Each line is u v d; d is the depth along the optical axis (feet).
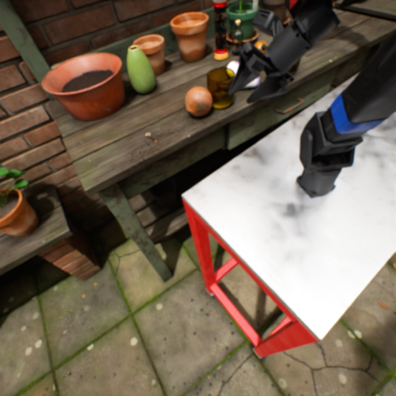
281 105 2.578
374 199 1.416
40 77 2.451
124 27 2.777
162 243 4.405
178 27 2.495
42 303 3.986
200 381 3.128
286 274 1.214
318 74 2.469
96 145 2.064
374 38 2.658
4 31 2.263
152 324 3.600
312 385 2.973
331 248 1.268
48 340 3.637
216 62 2.746
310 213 1.409
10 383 3.353
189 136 2.001
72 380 3.291
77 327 3.696
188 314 3.627
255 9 2.733
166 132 2.063
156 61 2.568
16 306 4.012
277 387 3.004
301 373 3.056
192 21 2.746
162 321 3.609
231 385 3.065
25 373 3.406
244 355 3.241
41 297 4.050
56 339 3.627
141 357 3.361
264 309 3.549
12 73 2.476
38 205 3.303
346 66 2.933
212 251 4.197
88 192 1.784
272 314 3.497
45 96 2.779
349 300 1.111
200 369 3.200
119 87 2.254
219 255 4.139
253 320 3.479
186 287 3.873
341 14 3.163
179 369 3.227
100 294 3.965
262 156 1.735
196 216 1.620
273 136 1.851
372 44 2.682
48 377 3.345
